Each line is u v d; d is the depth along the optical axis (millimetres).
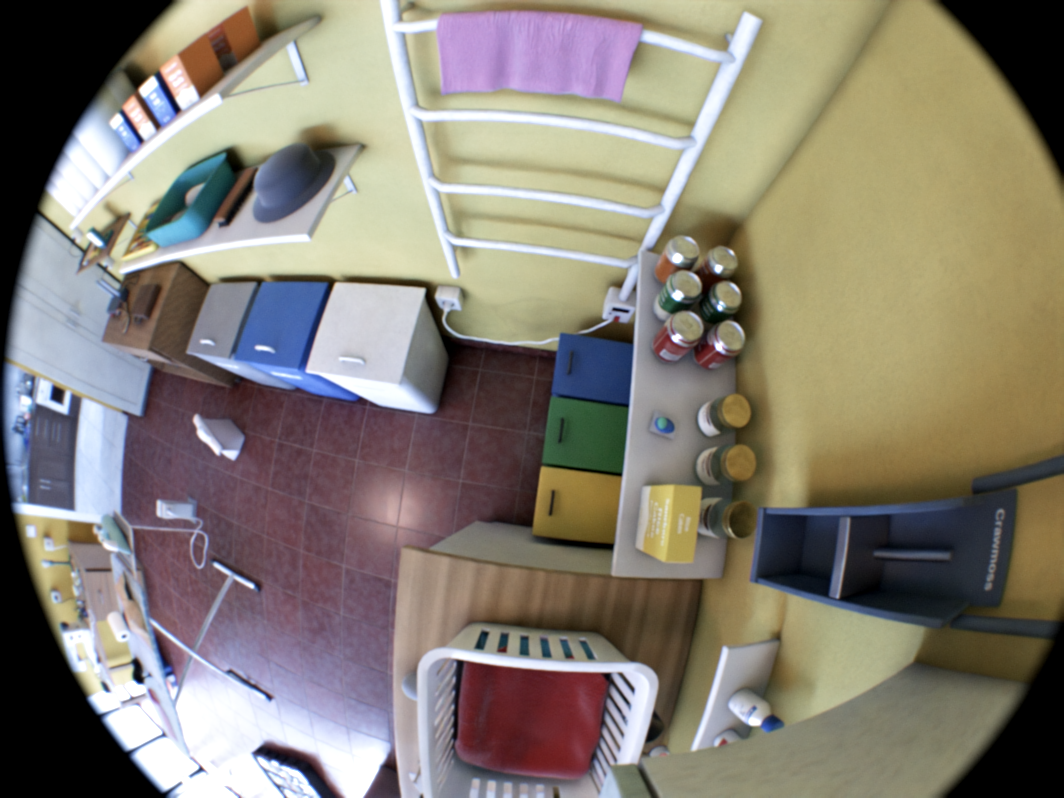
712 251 641
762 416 587
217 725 885
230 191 536
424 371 1308
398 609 619
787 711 299
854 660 238
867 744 78
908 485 251
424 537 1485
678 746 511
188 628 1118
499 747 507
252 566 1340
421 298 1126
